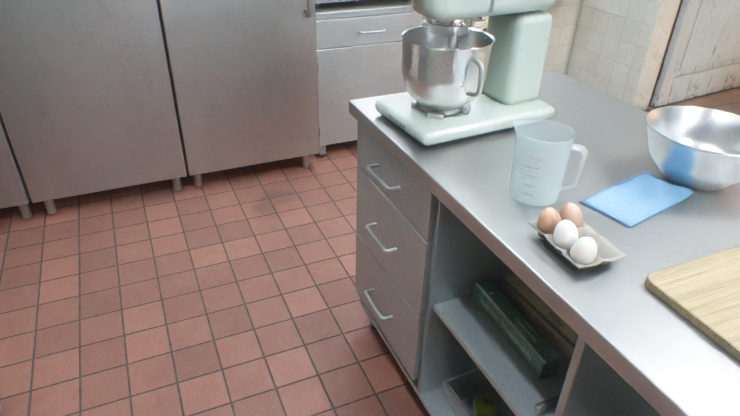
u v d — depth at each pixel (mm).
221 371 1935
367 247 1838
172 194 2924
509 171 1307
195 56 2554
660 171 1321
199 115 2699
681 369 807
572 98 1713
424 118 1448
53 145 2501
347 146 3442
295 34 2689
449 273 1497
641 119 1584
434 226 1403
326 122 3145
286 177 3100
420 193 1391
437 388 1744
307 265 2442
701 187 1220
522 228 1107
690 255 1041
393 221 1586
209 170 2864
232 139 2830
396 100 1550
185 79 2587
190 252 2505
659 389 779
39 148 2484
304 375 1927
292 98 2849
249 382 1897
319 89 3026
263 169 3173
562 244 1011
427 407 1686
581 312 905
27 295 2245
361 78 3095
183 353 2001
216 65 2612
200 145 2777
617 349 840
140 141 2648
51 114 2434
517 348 1385
